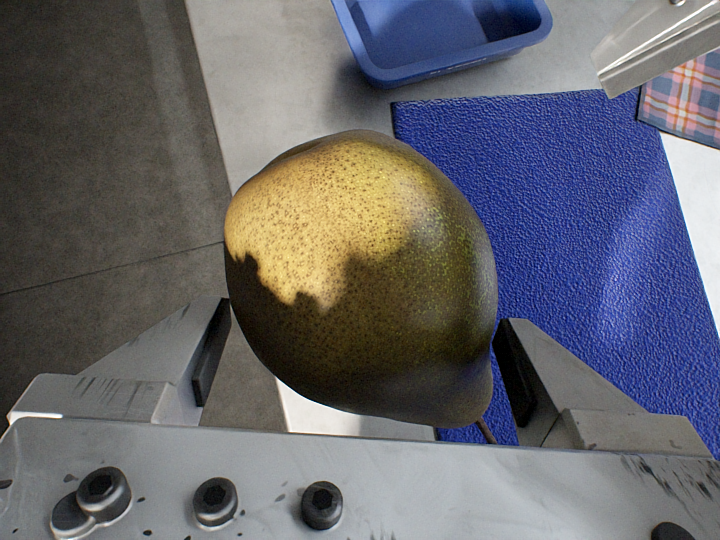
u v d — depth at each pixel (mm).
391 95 343
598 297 313
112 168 1257
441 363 107
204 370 111
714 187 345
